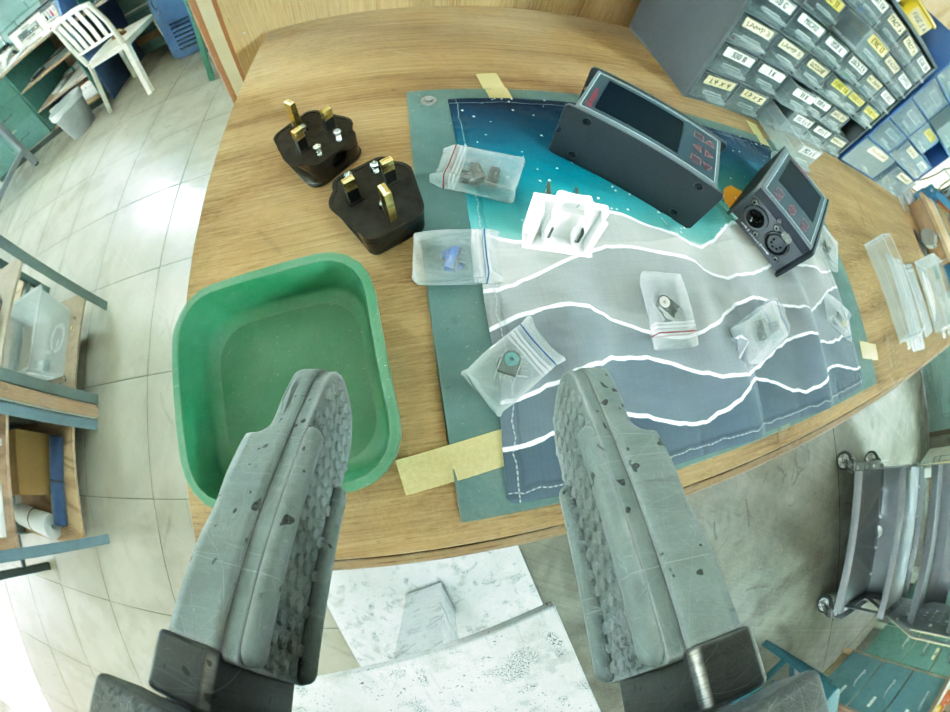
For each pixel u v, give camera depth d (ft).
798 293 0.718
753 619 2.998
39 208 2.984
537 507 0.563
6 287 1.343
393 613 2.687
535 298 0.640
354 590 2.695
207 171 3.476
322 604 0.198
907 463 3.929
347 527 0.527
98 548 2.292
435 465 0.565
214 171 0.641
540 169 0.714
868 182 1.129
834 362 0.724
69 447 2.148
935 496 1.760
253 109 0.695
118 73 3.469
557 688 0.832
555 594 2.919
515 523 0.560
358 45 0.787
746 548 3.200
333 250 0.628
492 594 2.826
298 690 0.737
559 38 0.894
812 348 0.680
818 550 3.289
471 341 0.612
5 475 1.131
